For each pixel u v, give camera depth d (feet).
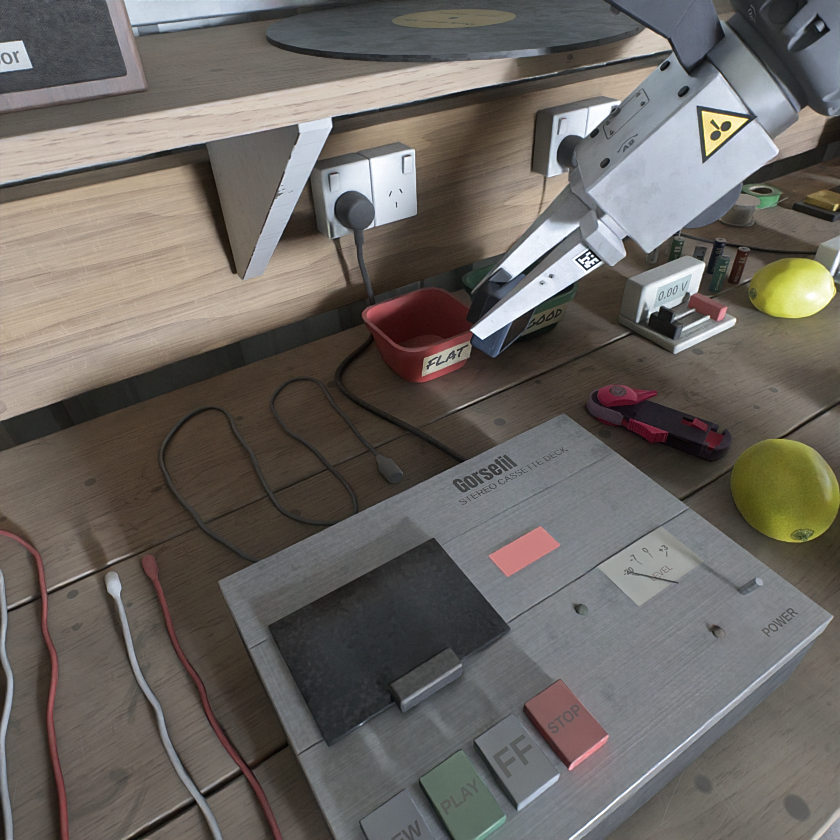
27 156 0.969
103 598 1.619
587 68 2.876
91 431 2.144
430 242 2.637
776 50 0.998
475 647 1.170
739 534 1.696
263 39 1.562
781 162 4.151
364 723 1.070
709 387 2.201
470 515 1.421
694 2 1.008
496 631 1.194
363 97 1.207
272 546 1.729
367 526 1.408
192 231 2.075
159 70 1.306
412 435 2.065
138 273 2.054
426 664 1.093
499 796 0.975
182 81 1.212
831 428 2.009
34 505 1.883
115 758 1.310
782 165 4.177
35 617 1.583
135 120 1.022
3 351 1.958
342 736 1.055
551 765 0.986
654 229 1.215
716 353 2.359
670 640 1.166
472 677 1.126
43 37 1.016
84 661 1.484
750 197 3.219
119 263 2.005
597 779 0.988
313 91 1.150
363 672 1.199
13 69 1.016
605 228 1.210
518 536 1.369
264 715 1.368
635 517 1.398
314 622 1.257
